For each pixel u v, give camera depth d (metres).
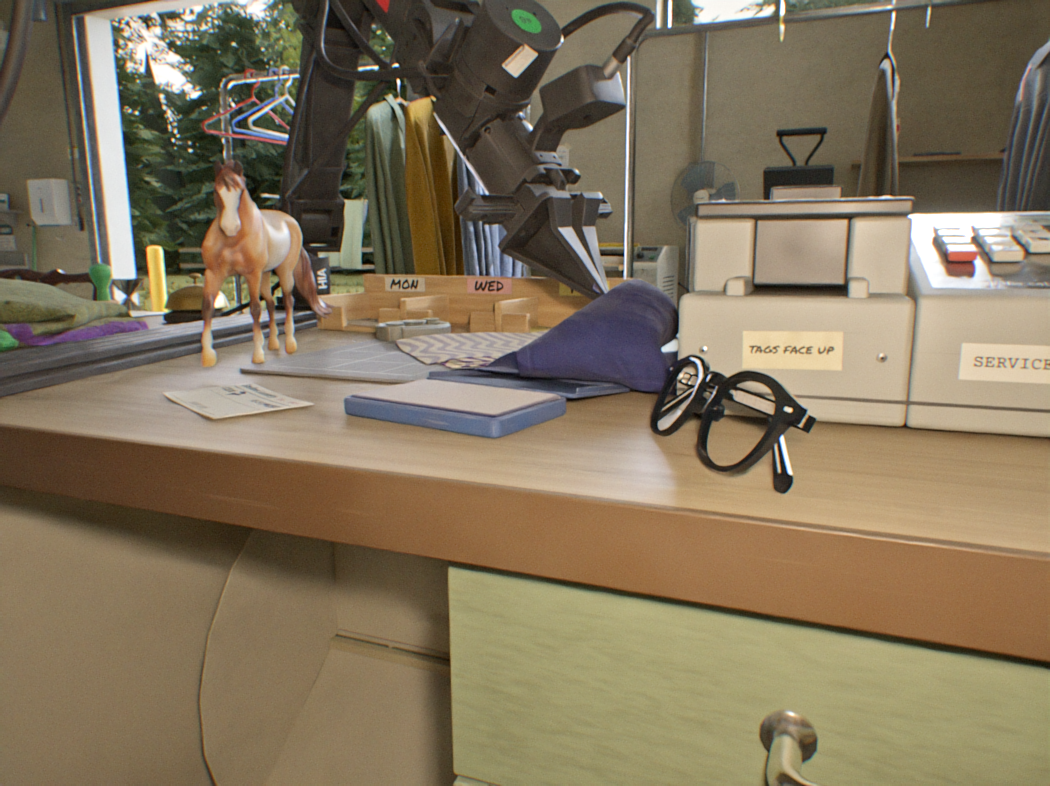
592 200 0.573
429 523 0.326
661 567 0.290
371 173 2.262
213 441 0.389
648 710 0.333
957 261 0.433
